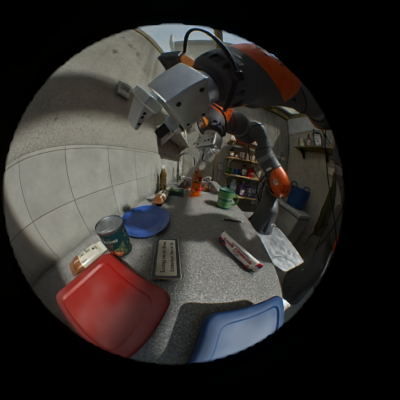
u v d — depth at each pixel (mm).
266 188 406
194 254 188
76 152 131
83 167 164
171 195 585
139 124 76
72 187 141
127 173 350
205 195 608
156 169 602
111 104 168
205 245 214
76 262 86
